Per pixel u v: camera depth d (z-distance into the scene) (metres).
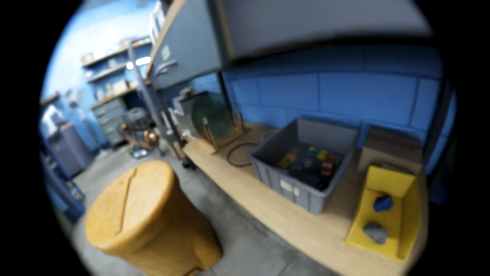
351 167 0.469
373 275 0.172
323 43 0.331
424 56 0.239
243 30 0.130
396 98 0.374
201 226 0.457
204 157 0.779
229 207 0.690
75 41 1.333
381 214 0.282
